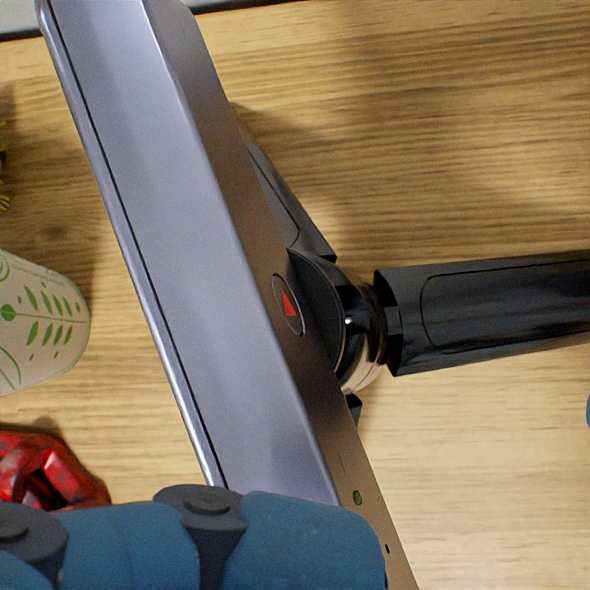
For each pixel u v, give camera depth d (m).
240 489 0.194
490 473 0.405
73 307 0.428
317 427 0.196
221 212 0.199
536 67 0.408
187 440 0.435
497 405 0.405
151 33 0.204
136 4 0.206
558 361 0.401
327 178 0.426
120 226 0.204
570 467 0.397
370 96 0.424
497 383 0.406
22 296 0.372
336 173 0.426
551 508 0.398
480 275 0.330
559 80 0.406
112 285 0.447
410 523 0.411
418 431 0.412
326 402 0.209
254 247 0.206
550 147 0.405
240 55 0.438
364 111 0.424
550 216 0.404
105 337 0.446
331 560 0.098
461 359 0.323
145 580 0.092
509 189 0.408
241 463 0.194
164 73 0.203
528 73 0.409
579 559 0.395
